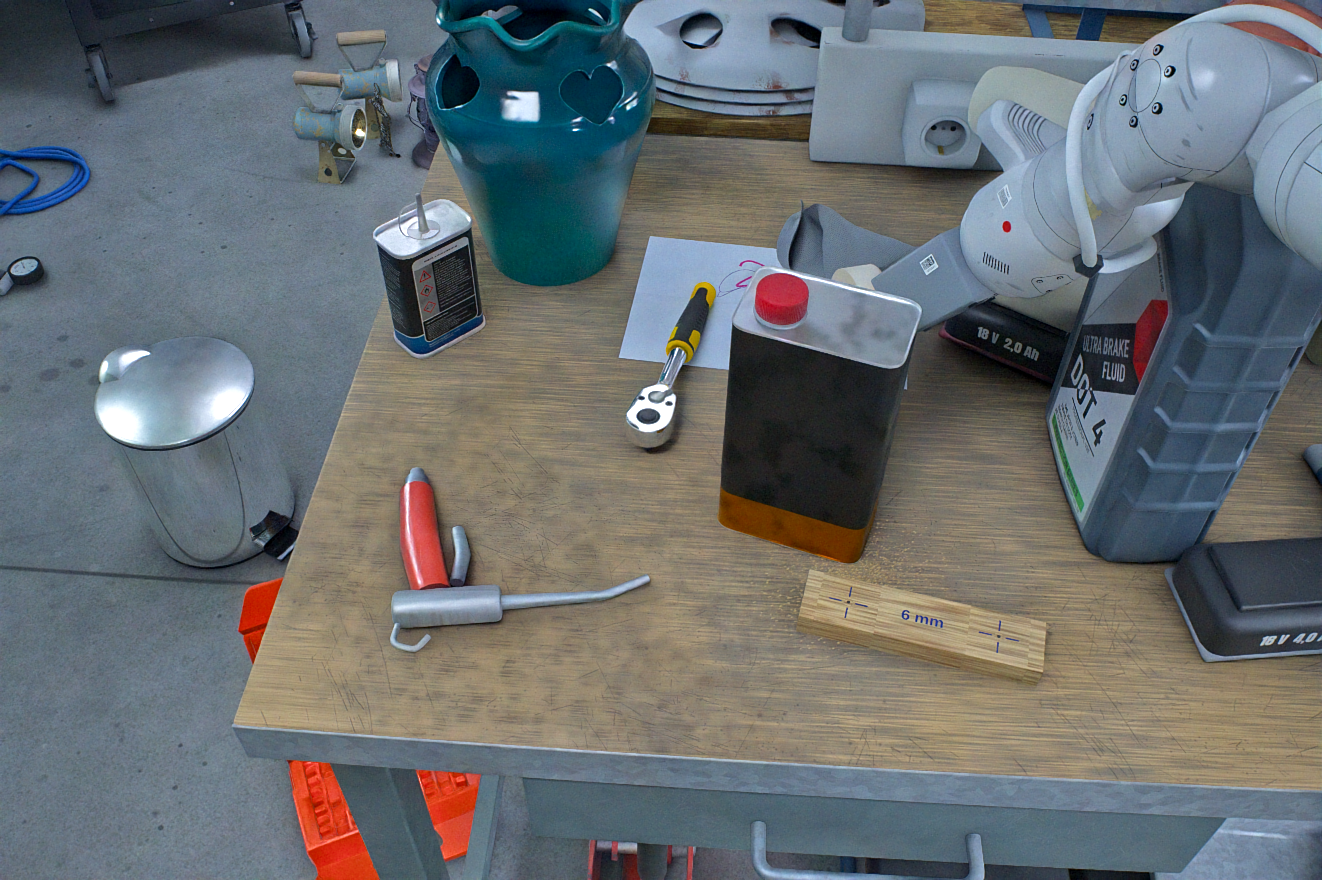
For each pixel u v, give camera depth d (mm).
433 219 912
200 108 2902
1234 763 709
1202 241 631
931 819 753
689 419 909
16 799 1624
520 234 963
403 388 929
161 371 1769
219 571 1908
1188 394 685
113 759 1671
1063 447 846
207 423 1709
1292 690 745
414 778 919
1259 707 736
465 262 922
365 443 887
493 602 760
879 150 1143
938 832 767
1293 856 1474
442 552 798
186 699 1742
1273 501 857
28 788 1636
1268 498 859
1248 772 704
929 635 751
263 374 2234
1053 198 605
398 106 2912
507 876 1563
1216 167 513
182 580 1895
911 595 773
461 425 901
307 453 2093
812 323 701
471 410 913
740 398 736
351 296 2397
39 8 3282
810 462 754
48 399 2181
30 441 2105
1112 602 792
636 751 713
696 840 799
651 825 786
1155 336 692
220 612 1852
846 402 705
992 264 663
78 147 2778
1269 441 900
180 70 3034
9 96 2943
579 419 907
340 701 733
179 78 3005
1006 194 642
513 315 992
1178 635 774
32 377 2222
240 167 2720
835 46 1065
